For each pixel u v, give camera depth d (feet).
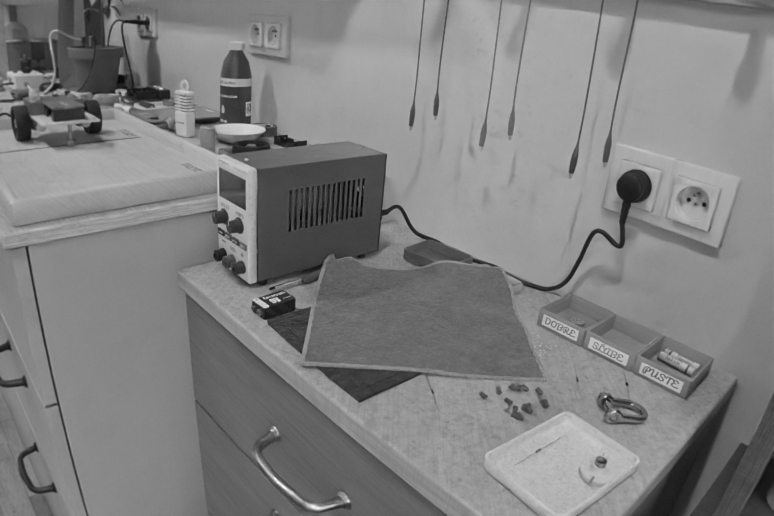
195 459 3.055
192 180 2.514
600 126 2.260
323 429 1.858
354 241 2.644
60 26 4.997
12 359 3.125
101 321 2.396
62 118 3.000
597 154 2.300
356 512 1.834
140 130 3.530
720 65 1.860
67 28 5.037
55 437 2.428
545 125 2.447
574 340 2.174
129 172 2.715
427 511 1.547
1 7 5.406
